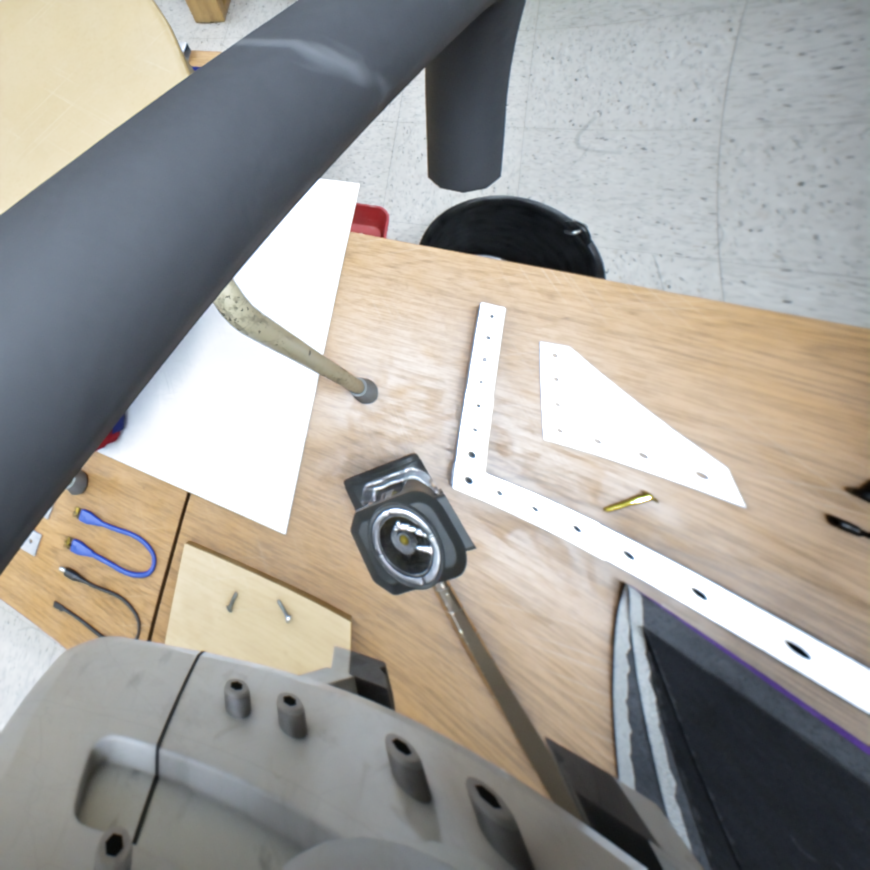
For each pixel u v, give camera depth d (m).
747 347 0.569
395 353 0.659
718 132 1.275
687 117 1.300
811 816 0.491
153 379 0.756
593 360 0.591
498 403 0.605
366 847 0.062
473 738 0.544
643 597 0.526
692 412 0.561
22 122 0.445
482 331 0.613
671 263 1.207
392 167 1.493
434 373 0.637
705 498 0.544
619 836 0.151
